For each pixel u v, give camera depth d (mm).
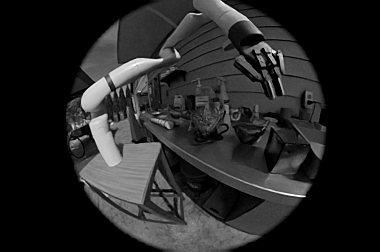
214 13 68
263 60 86
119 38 453
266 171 110
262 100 465
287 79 272
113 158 201
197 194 620
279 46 195
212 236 224
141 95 7371
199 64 737
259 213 112
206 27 480
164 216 164
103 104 184
